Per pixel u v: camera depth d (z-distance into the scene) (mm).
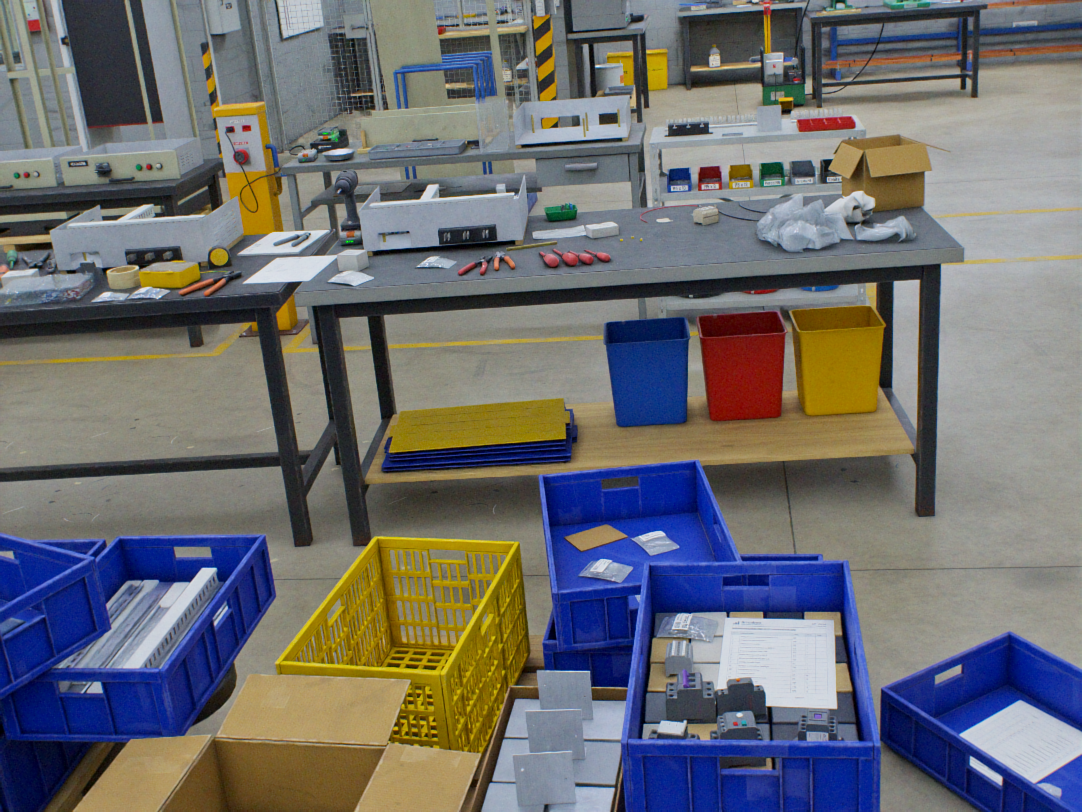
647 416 4243
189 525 4301
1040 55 13371
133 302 3764
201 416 5295
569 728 2382
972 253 6624
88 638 2475
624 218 4238
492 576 3018
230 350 6128
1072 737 2828
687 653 2366
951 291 6039
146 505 4487
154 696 2406
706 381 4197
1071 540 3692
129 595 2890
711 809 2056
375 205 4064
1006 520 3841
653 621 2611
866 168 3978
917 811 2666
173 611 2714
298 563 3970
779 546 3809
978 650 2951
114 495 4594
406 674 2495
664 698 2307
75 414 5452
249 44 11329
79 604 2457
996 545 3702
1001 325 5520
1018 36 13331
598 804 2278
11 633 2327
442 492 4379
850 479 4202
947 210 7540
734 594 2564
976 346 5297
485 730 2732
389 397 4562
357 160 5788
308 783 2344
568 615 2634
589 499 3194
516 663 2988
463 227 3994
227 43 10819
